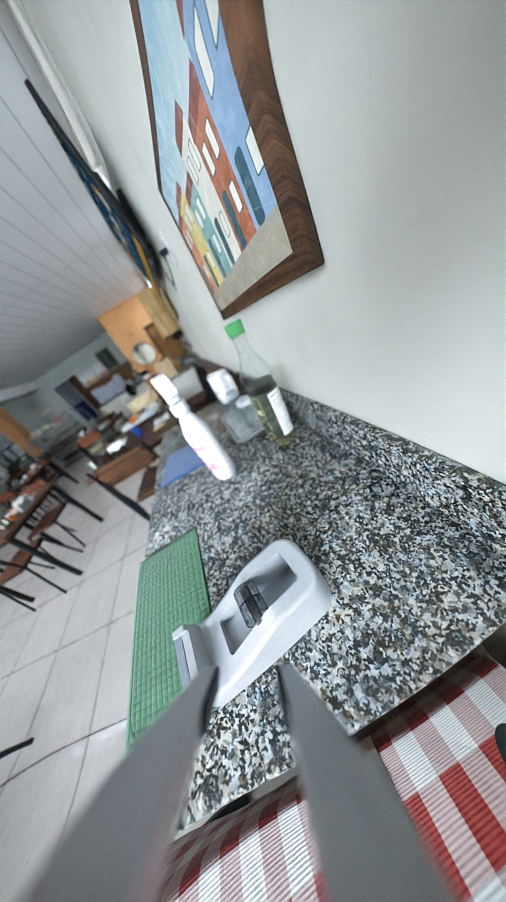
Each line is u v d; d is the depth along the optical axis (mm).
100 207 926
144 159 400
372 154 103
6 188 1160
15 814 663
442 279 115
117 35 230
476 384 131
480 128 70
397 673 135
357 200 129
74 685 962
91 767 669
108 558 1722
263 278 271
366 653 153
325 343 266
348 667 152
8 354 3481
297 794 163
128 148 439
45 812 631
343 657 158
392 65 79
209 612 240
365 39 81
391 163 99
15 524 1415
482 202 80
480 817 126
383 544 213
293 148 137
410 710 188
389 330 173
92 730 767
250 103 126
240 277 328
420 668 131
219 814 406
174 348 5677
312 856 139
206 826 205
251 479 401
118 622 1182
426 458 195
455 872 121
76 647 1152
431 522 204
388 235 127
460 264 102
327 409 346
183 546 343
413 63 75
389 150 96
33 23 532
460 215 89
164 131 239
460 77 68
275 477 374
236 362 829
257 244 235
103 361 6699
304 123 121
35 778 710
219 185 222
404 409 207
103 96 376
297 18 95
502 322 99
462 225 91
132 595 1303
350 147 110
